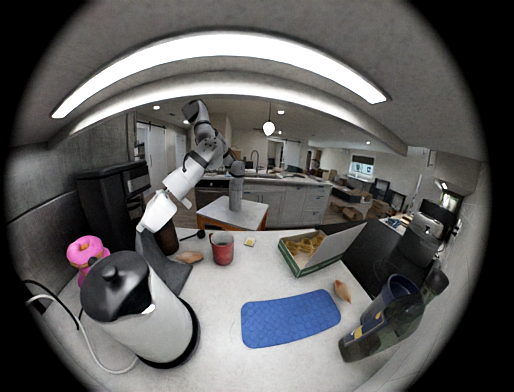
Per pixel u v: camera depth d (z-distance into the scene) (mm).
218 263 377
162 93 103
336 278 312
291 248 434
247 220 731
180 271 323
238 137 6405
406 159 2573
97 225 218
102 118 95
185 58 68
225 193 1787
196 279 314
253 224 693
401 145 143
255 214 808
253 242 499
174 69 86
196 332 163
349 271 326
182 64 81
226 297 274
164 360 78
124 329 51
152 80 94
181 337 118
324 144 7196
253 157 6832
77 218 191
